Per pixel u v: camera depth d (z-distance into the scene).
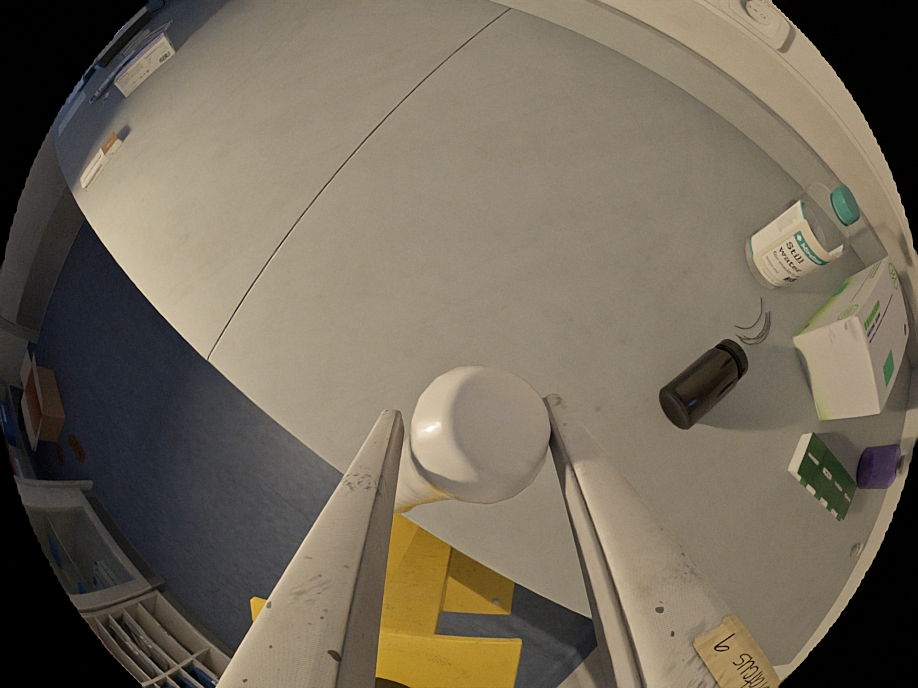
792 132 0.348
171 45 0.476
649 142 0.418
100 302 1.375
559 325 0.386
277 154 0.427
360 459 0.092
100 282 1.392
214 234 0.414
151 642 0.767
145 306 1.358
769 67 0.293
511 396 0.092
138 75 0.461
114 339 1.342
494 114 0.426
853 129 0.206
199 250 0.411
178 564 1.191
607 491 0.073
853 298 0.297
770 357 0.375
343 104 0.436
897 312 0.246
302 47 0.461
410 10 0.467
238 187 0.422
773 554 0.337
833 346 0.305
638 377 0.377
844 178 0.327
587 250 0.397
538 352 0.383
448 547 0.984
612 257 0.396
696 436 0.365
